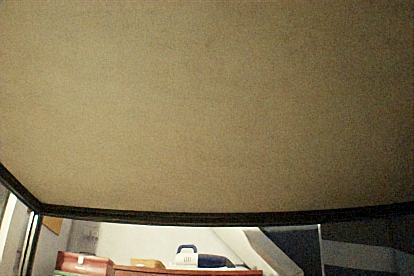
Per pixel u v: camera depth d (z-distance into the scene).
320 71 0.656
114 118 0.820
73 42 0.618
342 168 0.978
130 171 1.042
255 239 1.372
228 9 0.551
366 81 0.667
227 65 0.661
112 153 0.958
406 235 1.805
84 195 1.233
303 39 0.592
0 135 0.915
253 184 1.077
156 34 0.603
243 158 0.947
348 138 0.846
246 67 0.663
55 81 0.712
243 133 0.848
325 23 0.556
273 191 1.117
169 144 0.904
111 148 0.936
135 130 0.858
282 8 0.540
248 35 0.596
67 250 2.221
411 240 1.724
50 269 1.946
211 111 0.782
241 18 0.565
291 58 0.634
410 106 0.720
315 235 1.360
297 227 1.396
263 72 0.671
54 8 0.546
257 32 0.588
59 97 0.759
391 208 1.216
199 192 1.141
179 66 0.669
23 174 1.130
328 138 0.850
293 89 0.707
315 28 0.568
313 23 0.559
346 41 0.584
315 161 0.948
